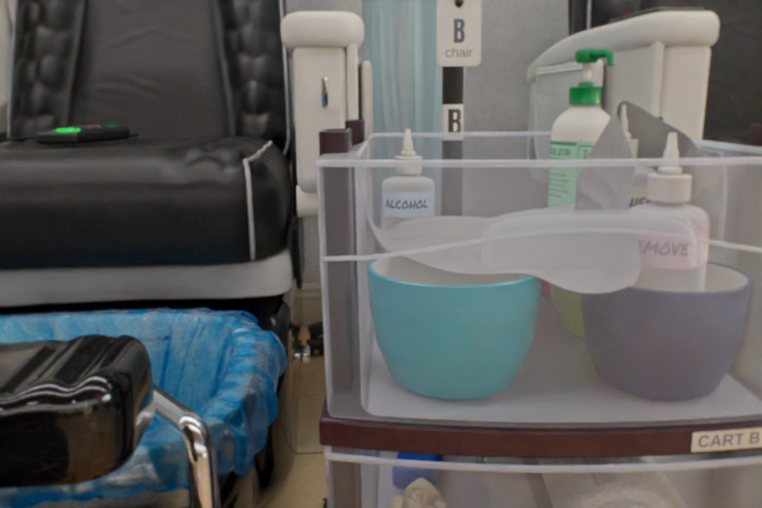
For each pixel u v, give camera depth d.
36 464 0.420
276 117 1.448
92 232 0.986
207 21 1.466
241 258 1.019
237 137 1.336
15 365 0.469
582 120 0.664
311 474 1.279
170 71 1.434
